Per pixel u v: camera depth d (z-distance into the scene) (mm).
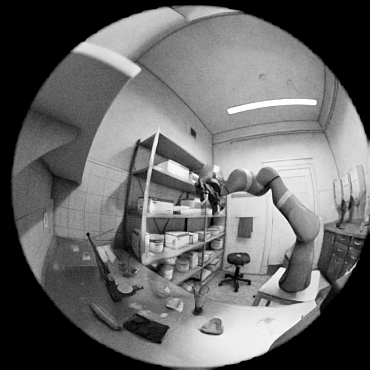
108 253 280
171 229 1397
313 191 1303
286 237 1478
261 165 2054
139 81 987
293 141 1666
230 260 1495
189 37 520
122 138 918
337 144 718
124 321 117
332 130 747
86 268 312
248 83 1228
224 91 1527
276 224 1660
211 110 2054
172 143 1066
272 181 561
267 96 1361
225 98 1687
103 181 761
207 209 1630
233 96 1602
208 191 349
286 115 1613
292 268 323
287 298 201
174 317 205
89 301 118
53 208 351
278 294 267
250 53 627
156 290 365
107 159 799
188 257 1326
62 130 66
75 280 172
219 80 1306
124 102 878
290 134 1713
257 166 2101
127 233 898
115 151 864
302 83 648
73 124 78
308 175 1412
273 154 1928
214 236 1777
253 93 1409
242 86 1328
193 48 729
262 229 1790
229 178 616
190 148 1939
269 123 2040
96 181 706
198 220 1964
